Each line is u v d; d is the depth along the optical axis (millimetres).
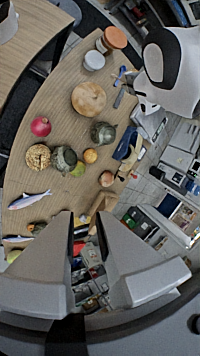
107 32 153
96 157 493
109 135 384
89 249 2499
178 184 2215
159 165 2711
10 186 344
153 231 2378
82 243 828
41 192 448
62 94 299
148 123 536
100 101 303
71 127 388
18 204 370
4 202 350
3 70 132
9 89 183
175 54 67
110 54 265
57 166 338
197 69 73
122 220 3146
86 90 262
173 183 2542
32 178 393
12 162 313
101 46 213
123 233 51
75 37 519
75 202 601
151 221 2751
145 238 2435
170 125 2221
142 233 2815
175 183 2313
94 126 398
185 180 2110
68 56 219
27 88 651
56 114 329
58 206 545
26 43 114
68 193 542
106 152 548
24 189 390
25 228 477
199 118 1908
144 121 513
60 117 343
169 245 2162
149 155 2303
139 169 2345
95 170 568
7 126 726
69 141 414
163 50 70
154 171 2486
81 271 1795
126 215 3068
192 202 2103
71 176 504
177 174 2382
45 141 357
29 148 316
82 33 507
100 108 324
